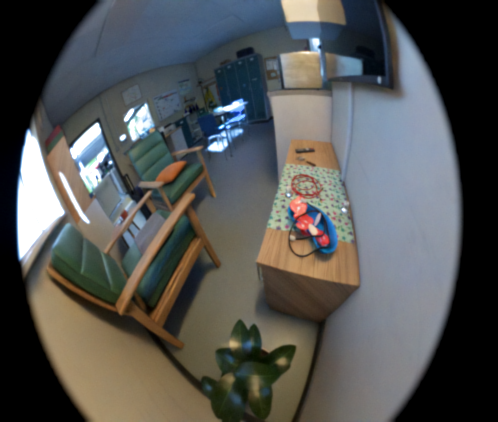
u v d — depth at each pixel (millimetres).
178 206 711
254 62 2745
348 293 363
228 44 2874
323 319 597
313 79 763
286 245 497
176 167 1342
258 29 2209
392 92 104
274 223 577
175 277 721
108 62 775
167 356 617
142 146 1288
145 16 533
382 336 121
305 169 782
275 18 1610
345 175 606
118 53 810
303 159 857
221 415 163
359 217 402
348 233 437
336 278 358
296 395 421
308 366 514
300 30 629
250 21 1750
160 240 572
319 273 391
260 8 1234
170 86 3086
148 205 1023
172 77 3032
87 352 114
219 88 3617
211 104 4381
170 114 3381
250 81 3157
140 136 2546
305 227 468
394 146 154
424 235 65
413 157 88
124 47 805
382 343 111
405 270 109
